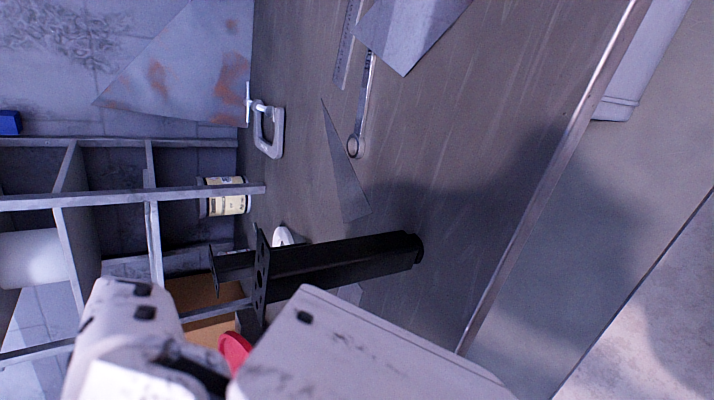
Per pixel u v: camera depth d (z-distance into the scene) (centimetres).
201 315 83.5
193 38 72.7
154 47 72.4
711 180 61.2
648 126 68.3
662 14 58.2
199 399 5.7
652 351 91.0
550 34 20.6
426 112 30.3
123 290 8.2
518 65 22.6
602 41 18.4
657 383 90.6
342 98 42.9
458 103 27.1
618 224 74.0
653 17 57.2
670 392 88.4
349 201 43.0
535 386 93.8
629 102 66.3
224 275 46.3
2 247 64.6
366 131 38.8
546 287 88.9
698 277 82.1
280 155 62.3
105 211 88.7
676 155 65.0
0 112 68.0
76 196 57.4
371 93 37.3
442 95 28.5
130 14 71.8
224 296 100.8
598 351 102.4
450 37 27.3
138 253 96.7
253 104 69.5
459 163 27.5
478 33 25.0
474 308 27.3
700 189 62.5
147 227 68.9
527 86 22.1
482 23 24.7
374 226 38.9
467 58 26.0
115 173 85.4
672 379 87.9
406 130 32.8
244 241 97.1
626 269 73.4
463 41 26.2
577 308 82.7
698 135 62.2
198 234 105.3
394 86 33.8
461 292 28.4
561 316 86.2
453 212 28.5
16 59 66.7
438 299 30.8
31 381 102.2
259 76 72.4
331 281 27.1
